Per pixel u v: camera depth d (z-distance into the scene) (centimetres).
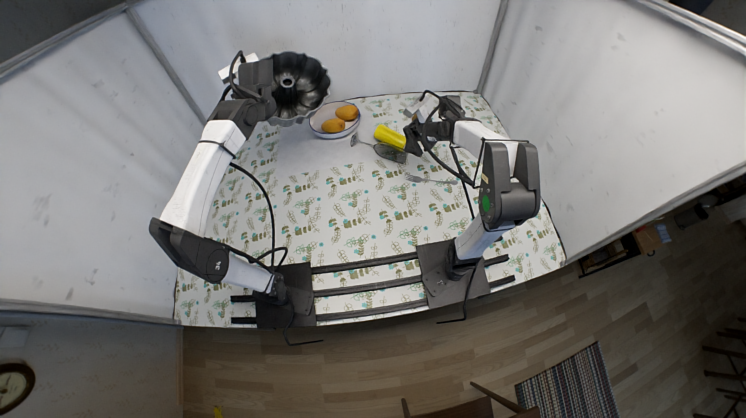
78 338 58.1
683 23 20.2
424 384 121.3
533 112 77.0
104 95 39.9
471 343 132.6
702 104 22.2
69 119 30.9
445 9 72.1
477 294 64.5
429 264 69.3
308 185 85.8
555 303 140.0
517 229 76.6
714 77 19.4
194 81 76.2
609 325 125.7
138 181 54.7
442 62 96.7
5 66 17.7
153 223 24.0
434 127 61.3
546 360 121.0
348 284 69.4
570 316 133.8
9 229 19.9
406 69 98.7
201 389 110.8
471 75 104.3
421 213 80.0
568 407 101.7
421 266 69.1
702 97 21.9
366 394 118.8
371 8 69.9
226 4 54.5
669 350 107.2
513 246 73.7
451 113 55.1
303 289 65.9
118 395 66.7
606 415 94.0
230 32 64.2
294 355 129.8
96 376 60.3
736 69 16.4
